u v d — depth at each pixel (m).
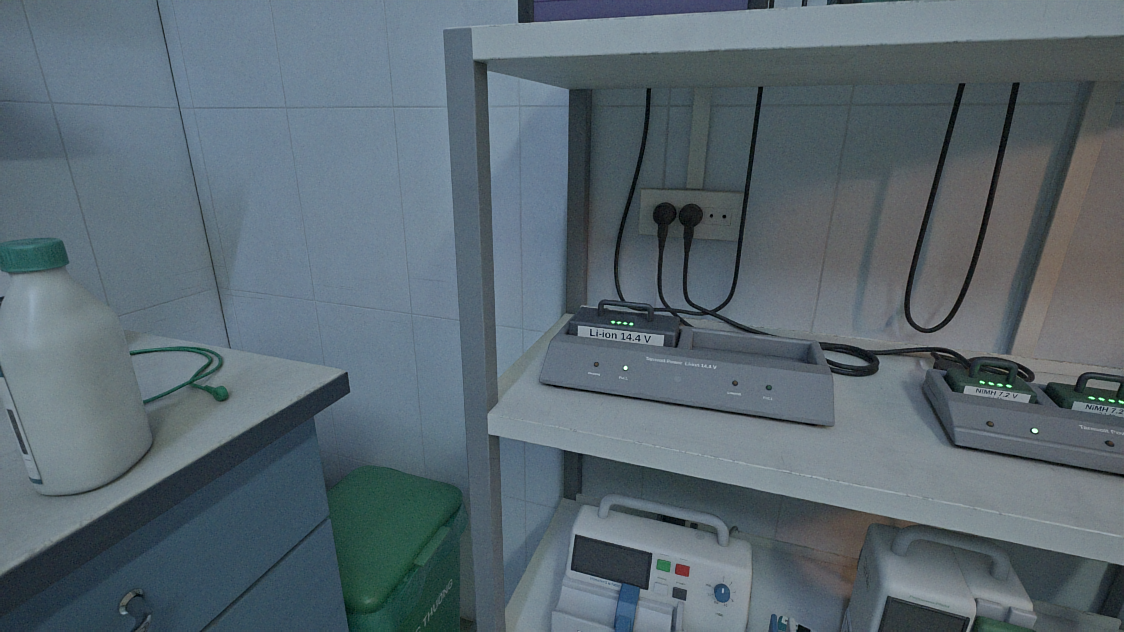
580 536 0.777
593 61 0.476
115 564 0.435
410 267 1.056
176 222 1.148
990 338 0.760
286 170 1.084
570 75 0.598
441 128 0.942
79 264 0.988
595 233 0.907
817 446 0.537
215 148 1.128
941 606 0.576
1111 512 0.447
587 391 0.645
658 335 0.662
